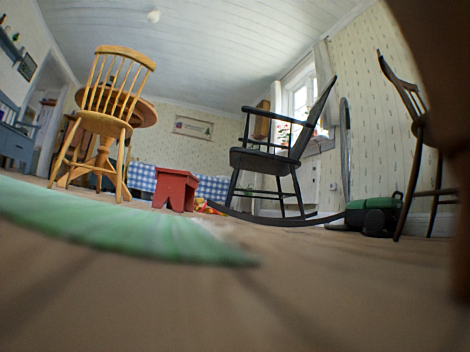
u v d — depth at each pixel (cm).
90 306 7.2
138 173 276.6
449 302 7.5
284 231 80.5
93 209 41.8
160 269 16.2
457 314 5.5
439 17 7.9
